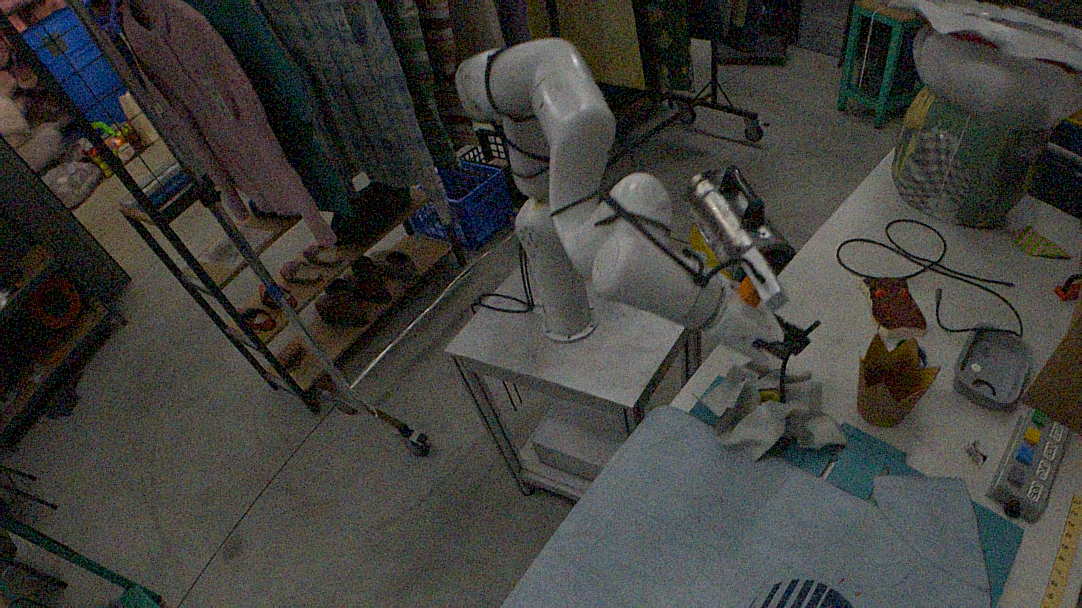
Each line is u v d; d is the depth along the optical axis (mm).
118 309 2155
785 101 2665
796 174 2371
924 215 1184
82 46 2196
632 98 2384
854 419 959
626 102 2370
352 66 947
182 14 575
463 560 1661
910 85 2489
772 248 1720
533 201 864
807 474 902
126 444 1831
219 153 929
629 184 533
